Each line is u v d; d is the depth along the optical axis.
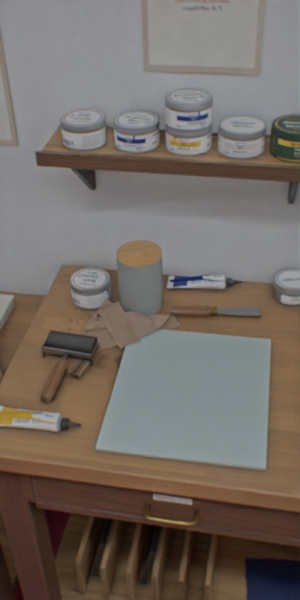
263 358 1.358
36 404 1.286
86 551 1.640
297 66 1.298
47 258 1.692
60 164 1.332
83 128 1.322
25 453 1.190
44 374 1.352
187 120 1.274
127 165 1.305
